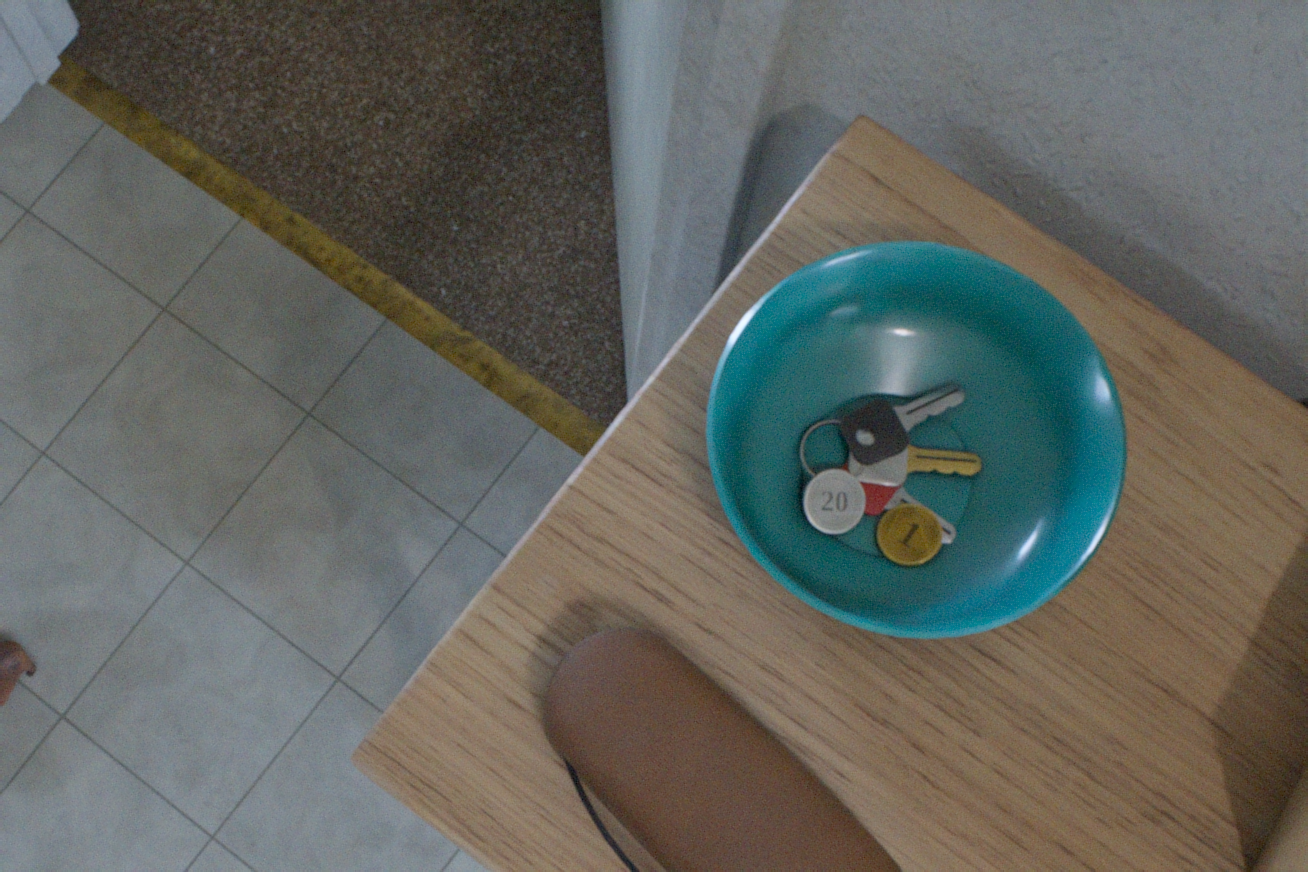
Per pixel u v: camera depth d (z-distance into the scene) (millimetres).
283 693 1343
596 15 1443
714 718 476
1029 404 505
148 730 1345
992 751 504
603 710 476
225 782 1332
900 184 542
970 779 503
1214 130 469
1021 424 507
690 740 472
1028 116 525
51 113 1460
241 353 1402
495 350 1388
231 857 1320
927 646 512
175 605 1363
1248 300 529
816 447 520
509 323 1392
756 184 693
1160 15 443
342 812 1321
